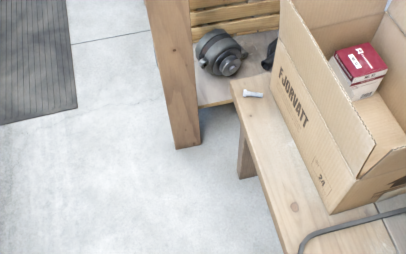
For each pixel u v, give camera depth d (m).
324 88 0.597
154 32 0.830
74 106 1.398
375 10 0.769
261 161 0.801
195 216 1.176
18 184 1.248
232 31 1.289
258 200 1.197
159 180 1.241
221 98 1.183
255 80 0.912
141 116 1.372
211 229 1.154
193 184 1.231
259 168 0.794
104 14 1.650
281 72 0.788
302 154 0.789
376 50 0.843
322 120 0.653
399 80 0.793
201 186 1.227
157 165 1.270
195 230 1.154
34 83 1.457
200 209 1.187
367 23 0.795
